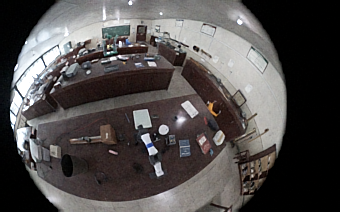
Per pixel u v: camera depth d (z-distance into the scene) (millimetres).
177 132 984
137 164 673
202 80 2459
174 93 2714
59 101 1447
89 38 4873
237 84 1543
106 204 578
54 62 3331
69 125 801
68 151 583
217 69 2224
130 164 699
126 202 740
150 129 978
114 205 616
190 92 2879
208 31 1761
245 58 896
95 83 1665
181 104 1275
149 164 722
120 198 411
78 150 647
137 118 1043
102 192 409
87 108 1971
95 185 444
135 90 2357
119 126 951
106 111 1050
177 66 4165
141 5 1454
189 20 2241
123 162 701
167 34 4427
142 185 560
